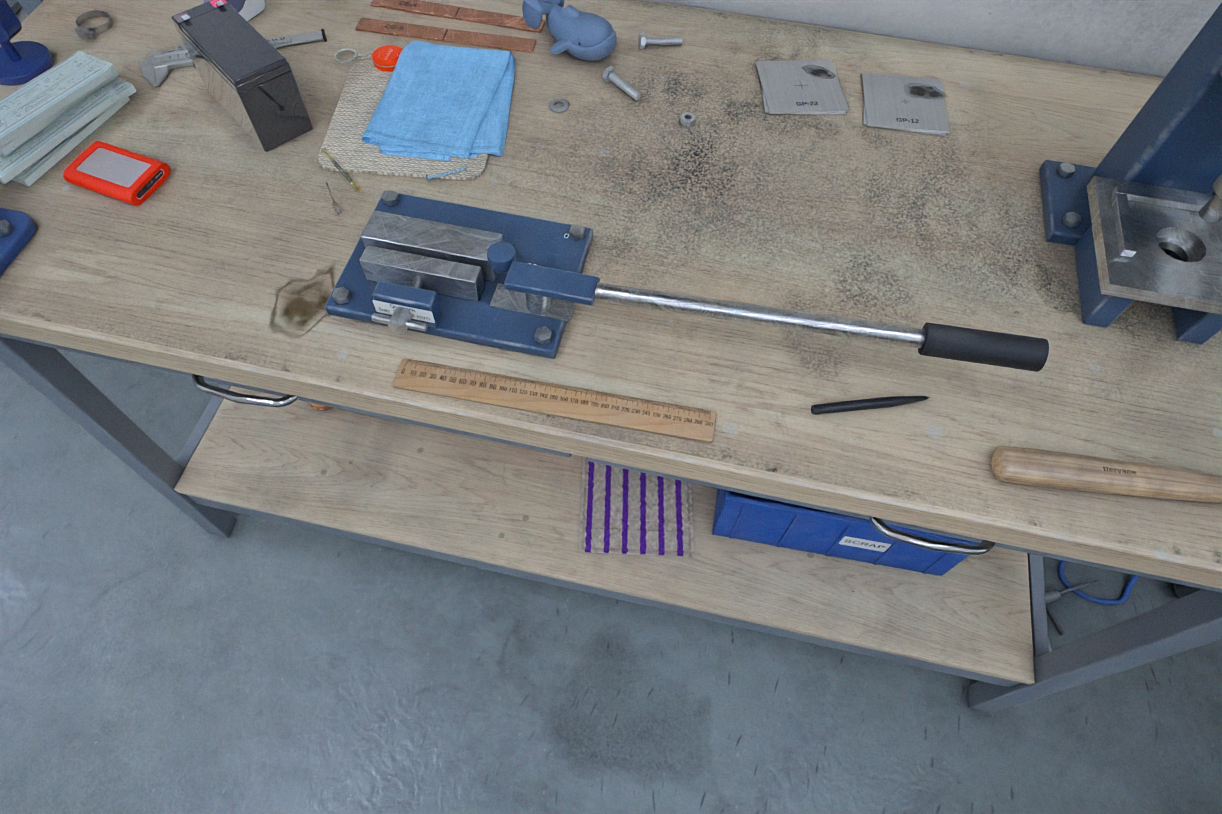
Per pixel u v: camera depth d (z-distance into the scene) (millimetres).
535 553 1306
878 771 1369
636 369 741
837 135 916
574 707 1413
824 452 699
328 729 1385
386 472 1377
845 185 873
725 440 703
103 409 1149
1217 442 712
